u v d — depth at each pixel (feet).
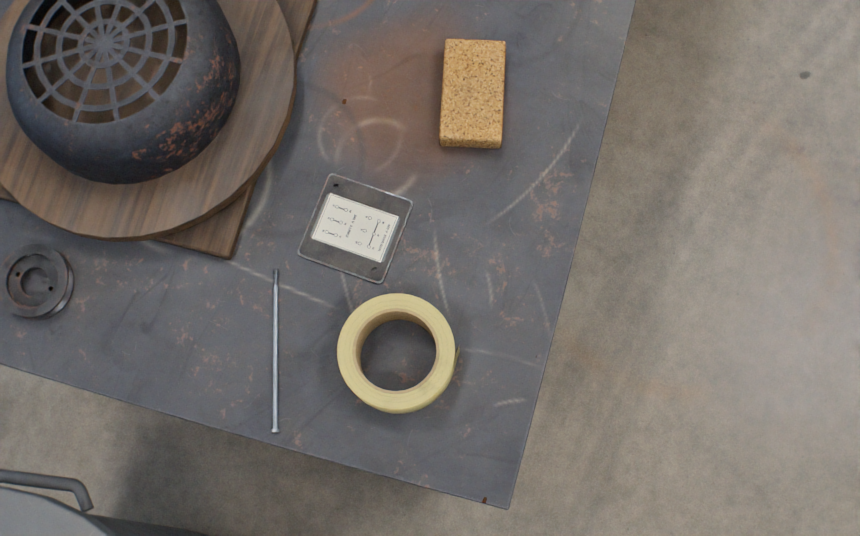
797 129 6.422
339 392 3.296
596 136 3.470
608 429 6.031
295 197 3.447
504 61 3.444
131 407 6.126
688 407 6.048
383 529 5.932
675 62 6.542
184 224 3.301
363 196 3.427
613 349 6.137
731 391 6.062
